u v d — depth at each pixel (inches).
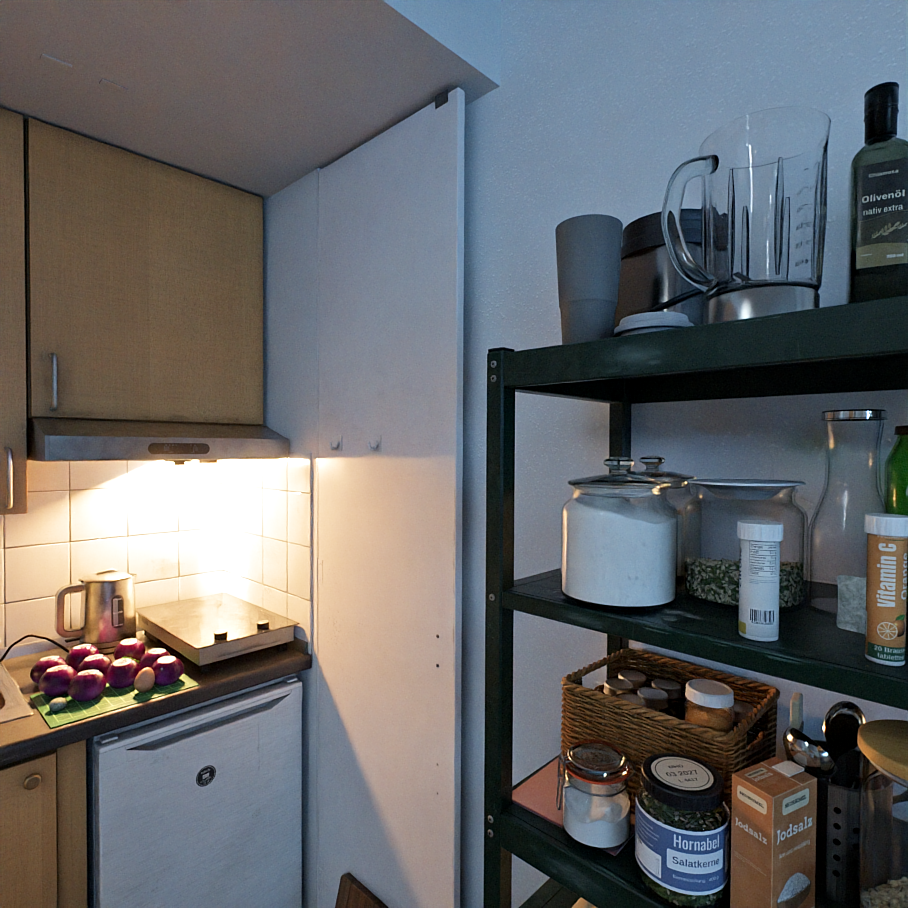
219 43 42.98
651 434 39.01
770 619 21.82
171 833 53.21
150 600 72.62
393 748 54.10
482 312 49.51
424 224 50.31
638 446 39.67
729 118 35.28
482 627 49.92
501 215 47.92
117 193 57.60
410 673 52.28
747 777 22.90
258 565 71.99
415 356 51.33
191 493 76.07
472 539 50.62
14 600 62.54
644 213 39.18
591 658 42.44
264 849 60.08
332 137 55.94
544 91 44.78
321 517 62.20
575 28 42.78
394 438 53.49
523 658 46.84
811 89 32.23
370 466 56.07
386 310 54.09
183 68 45.85
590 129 42.00
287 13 39.96
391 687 54.20
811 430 32.42
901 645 19.44
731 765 26.61
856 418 24.60
